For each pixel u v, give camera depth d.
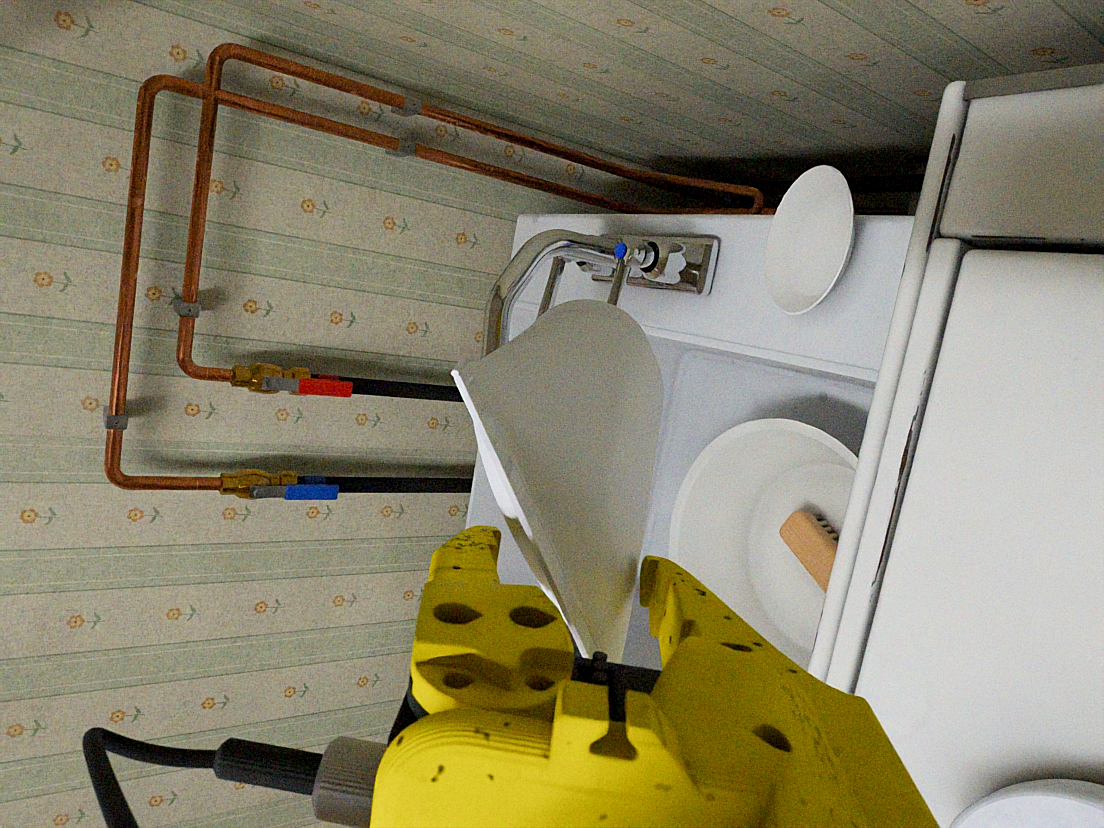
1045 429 0.342
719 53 0.692
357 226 0.940
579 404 0.162
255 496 0.866
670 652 0.143
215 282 0.865
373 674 1.092
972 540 0.366
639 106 0.918
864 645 0.418
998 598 0.354
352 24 0.794
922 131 0.815
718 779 0.076
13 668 0.836
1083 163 0.339
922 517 0.387
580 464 0.155
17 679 0.840
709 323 0.663
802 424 0.820
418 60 0.886
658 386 0.221
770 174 1.169
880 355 0.524
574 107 0.976
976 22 0.538
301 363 0.939
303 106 0.876
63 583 0.845
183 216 0.833
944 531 0.377
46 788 0.881
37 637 0.842
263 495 0.870
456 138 0.985
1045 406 0.342
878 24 0.571
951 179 0.391
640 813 0.076
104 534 0.858
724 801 0.075
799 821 0.074
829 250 0.559
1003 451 0.356
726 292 0.648
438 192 0.988
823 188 0.563
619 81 0.832
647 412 0.200
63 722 0.876
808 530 0.871
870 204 1.261
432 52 0.845
